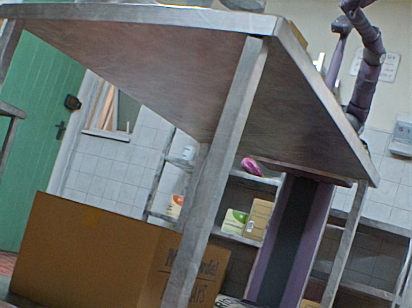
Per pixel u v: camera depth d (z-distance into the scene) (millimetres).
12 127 3048
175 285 1052
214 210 1054
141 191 4148
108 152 4297
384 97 3454
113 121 4625
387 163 3423
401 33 3420
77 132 4398
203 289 1549
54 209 1326
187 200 2349
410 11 3397
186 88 1587
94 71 1674
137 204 4155
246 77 1018
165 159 3583
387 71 3442
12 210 4077
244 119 1045
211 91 1544
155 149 4123
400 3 3427
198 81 1482
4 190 3944
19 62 3654
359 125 2385
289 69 1182
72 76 4146
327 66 3622
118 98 4544
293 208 2715
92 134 4364
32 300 1338
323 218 2672
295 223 2705
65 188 4449
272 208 3262
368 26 1967
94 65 1603
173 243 1298
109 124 4790
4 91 3635
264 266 2761
